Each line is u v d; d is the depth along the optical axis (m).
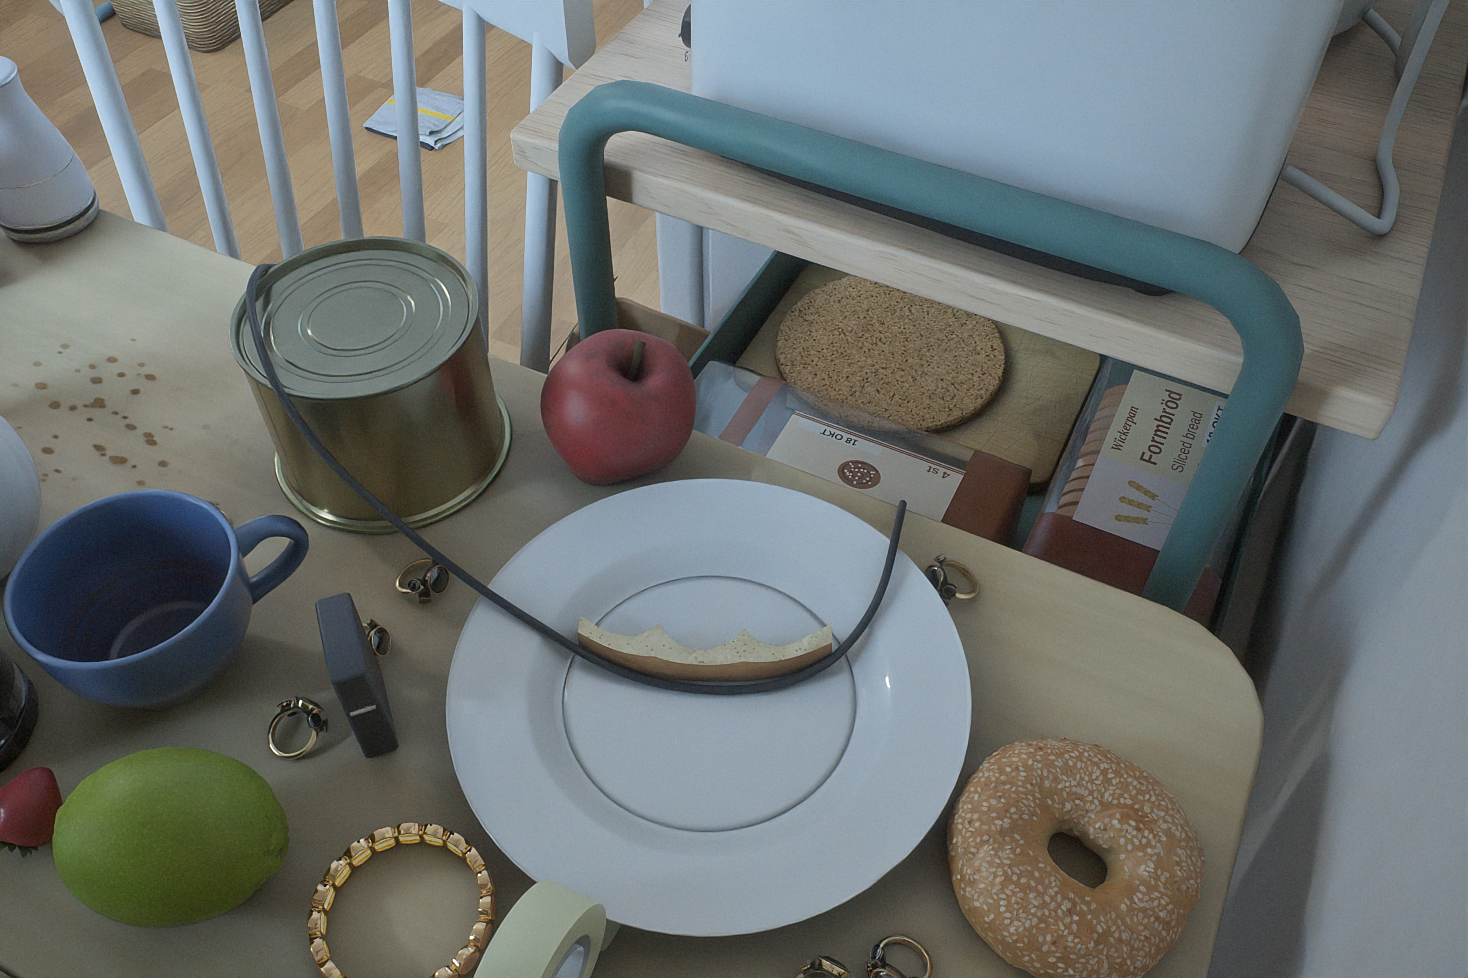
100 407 0.583
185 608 0.499
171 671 0.436
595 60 0.645
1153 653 0.498
